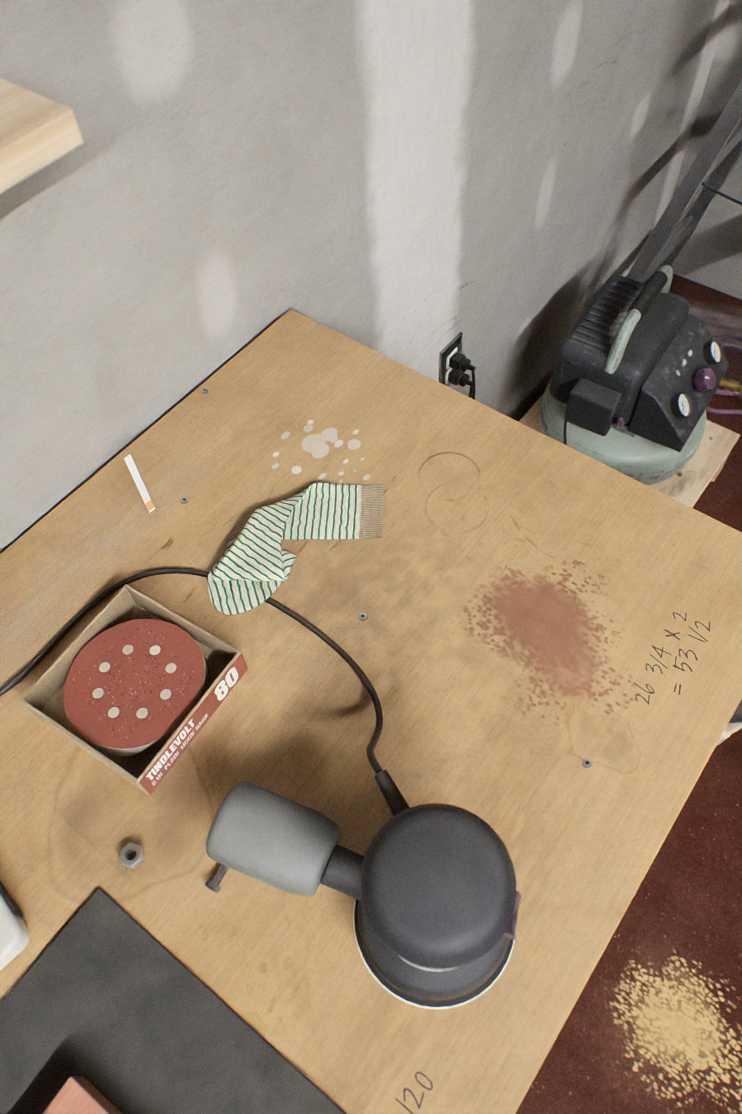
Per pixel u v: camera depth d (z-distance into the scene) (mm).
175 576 789
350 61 887
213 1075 554
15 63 596
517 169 1345
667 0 1498
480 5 1031
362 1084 550
